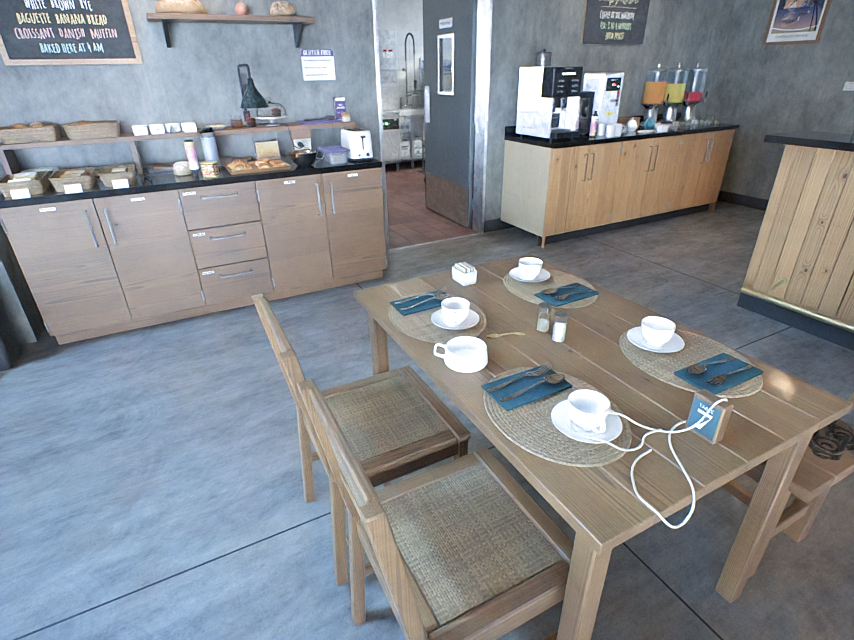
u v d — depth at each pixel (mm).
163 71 3119
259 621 1454
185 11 2919
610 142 4209
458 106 4577
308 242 3347
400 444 1476
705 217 5161
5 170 2953
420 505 1269
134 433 2223
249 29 3243
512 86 4322
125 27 2930
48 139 2823
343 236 3449
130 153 3212
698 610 1460
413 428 1540
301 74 3497
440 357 1348
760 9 4953
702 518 1754
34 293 2725
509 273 1818
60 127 2993
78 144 2869
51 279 2736
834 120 4621
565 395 1173
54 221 2636
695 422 1044
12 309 2876
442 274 1889
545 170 4115
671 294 3458
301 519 1781
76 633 1432
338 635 1414
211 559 1641
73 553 1671
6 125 2874
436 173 5275
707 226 4877
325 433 1094
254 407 2379
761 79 5088
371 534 736
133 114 3136
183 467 2026
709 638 1388
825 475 1335
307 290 3581
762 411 1116
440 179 5217
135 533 1739
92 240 2753
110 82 3018
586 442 1028
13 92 2831
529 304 1638
